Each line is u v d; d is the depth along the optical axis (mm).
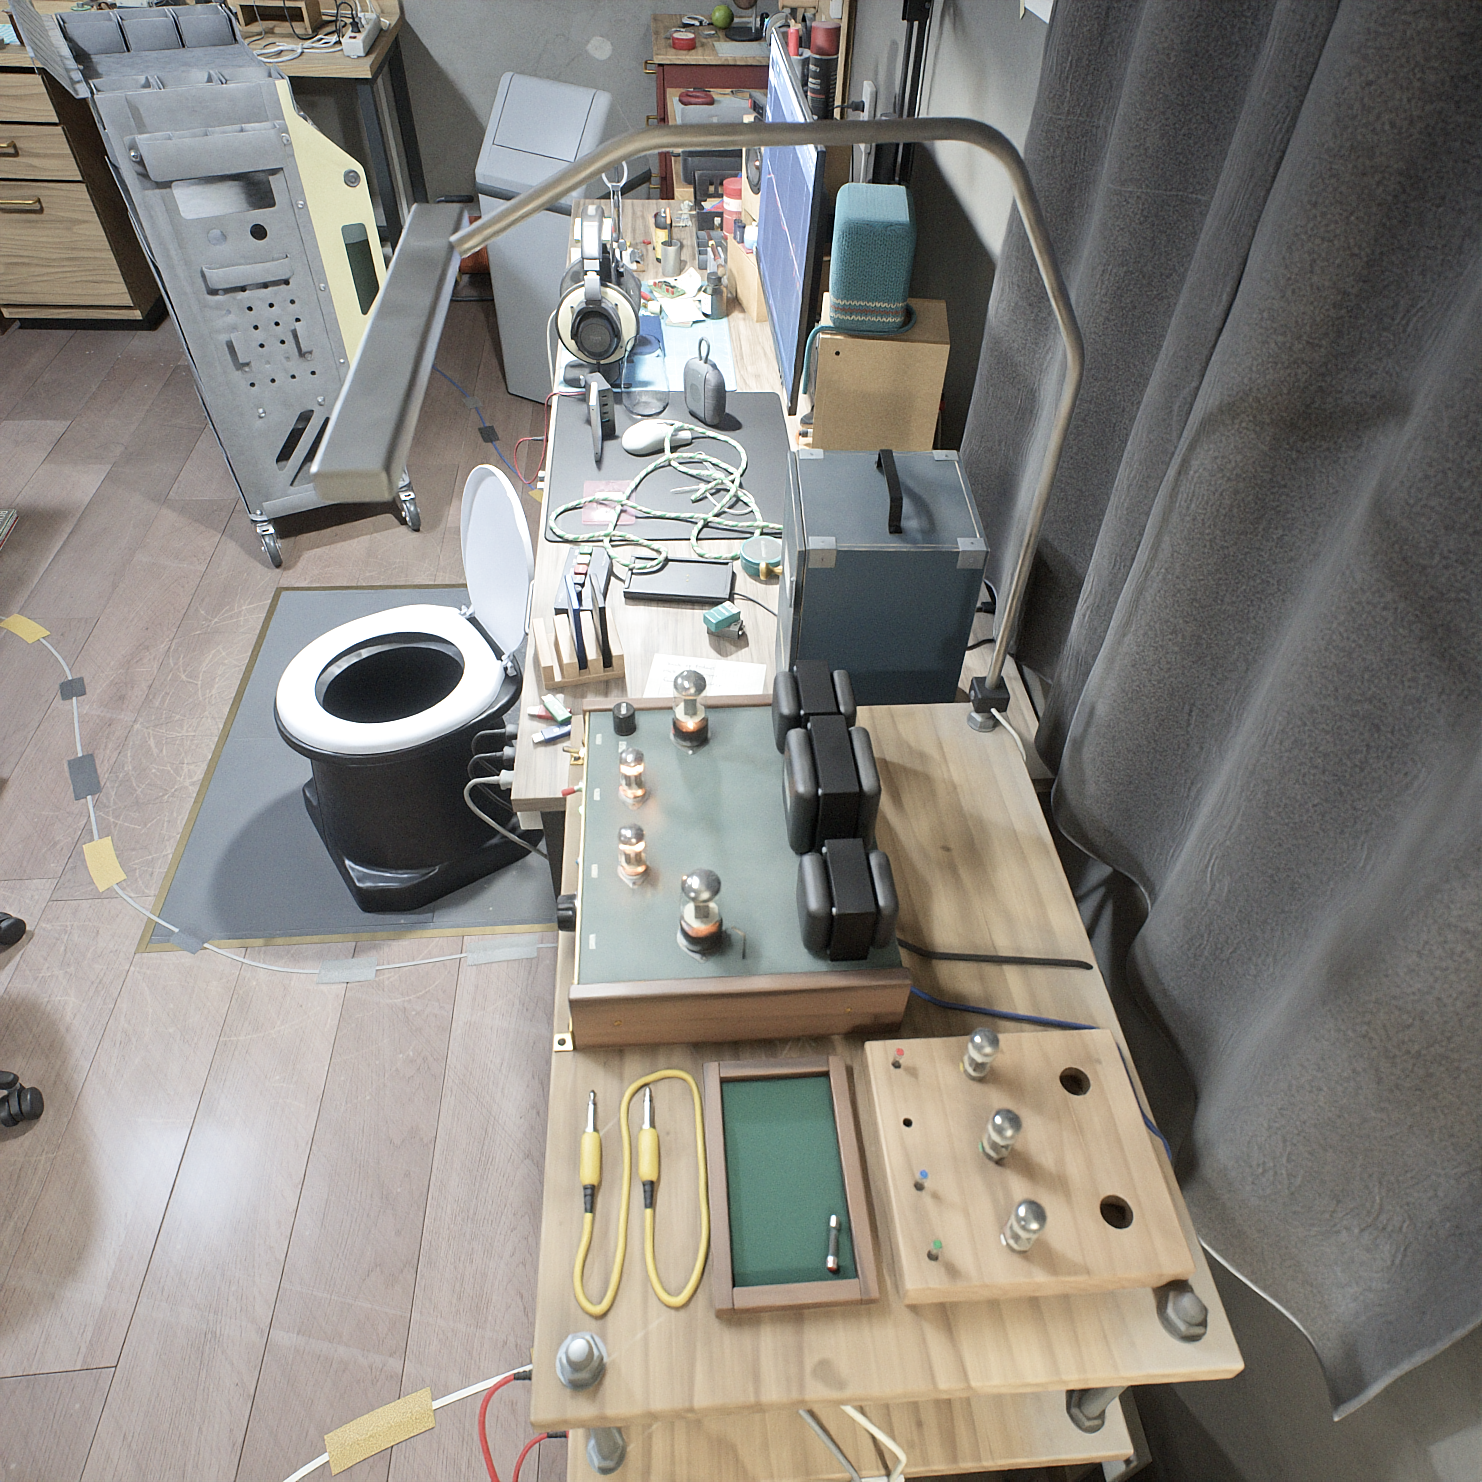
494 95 3625
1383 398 671
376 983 1864
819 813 796
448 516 2878
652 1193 712
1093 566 994
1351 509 701
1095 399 1032
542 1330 661
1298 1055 661
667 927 788
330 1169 1636
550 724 1286
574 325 1754
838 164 1962
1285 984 755
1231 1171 751
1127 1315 678
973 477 1323
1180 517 821
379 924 1950
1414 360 644
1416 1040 580
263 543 2762
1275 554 781
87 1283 1519
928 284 1819
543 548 1540
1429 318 630
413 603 2609
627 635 1409
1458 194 597
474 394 3351
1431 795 605
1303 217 657
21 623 2506
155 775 2189
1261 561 792
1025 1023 820
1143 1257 674
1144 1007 945
